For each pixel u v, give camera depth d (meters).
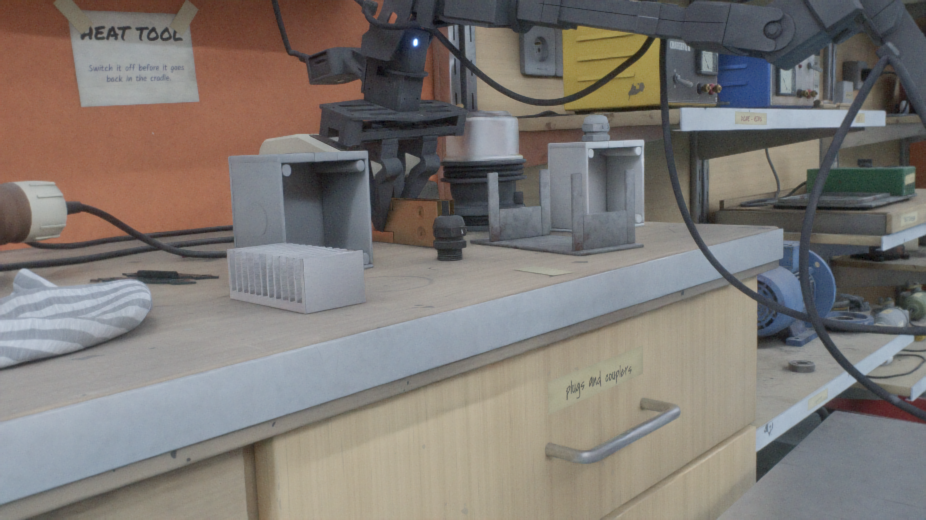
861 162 1.951
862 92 0.519
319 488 0.411
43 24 0.864
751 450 0.799
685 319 0.685
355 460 0.428
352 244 0.622
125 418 0.321
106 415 0.315
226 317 0.450
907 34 0.539
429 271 0.589
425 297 0.488
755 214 1.822
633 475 0.636
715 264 0.633
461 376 0.484
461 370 0.467
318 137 0.866
